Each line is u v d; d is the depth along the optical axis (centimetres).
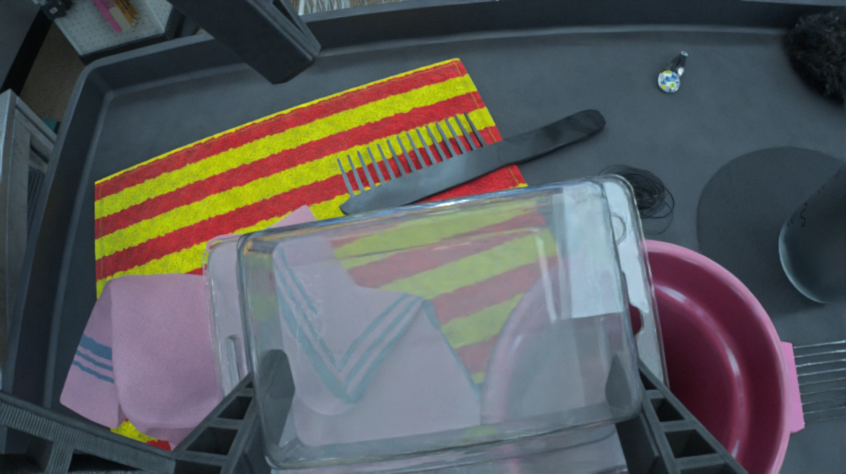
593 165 37.6
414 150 38.2
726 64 41.7
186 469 9.2
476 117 39.7
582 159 37.9
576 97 40.6
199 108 42.9
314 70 43.8
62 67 172.4
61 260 36.5
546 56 42.8
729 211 35.1
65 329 34.4
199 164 39.6
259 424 10.2
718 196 35.7
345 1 96.3
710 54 42.3
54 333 34.1
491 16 42.4
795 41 41.2
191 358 30.8
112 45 151.1
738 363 21.3
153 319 31.4
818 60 37.7
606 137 38.7
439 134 39.2
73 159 39.2
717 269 20.4
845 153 36.7
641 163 37.4
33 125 54.9
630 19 43.2
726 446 20.1
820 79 38.3
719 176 36.5
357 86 42.5
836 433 27.1
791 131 38.0
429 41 44.3
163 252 36.3
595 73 41.6
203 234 36.7
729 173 36.6
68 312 35.0
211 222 37.1
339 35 43.0
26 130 53.1
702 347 23.2
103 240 37.2
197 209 37.8
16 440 27.8
